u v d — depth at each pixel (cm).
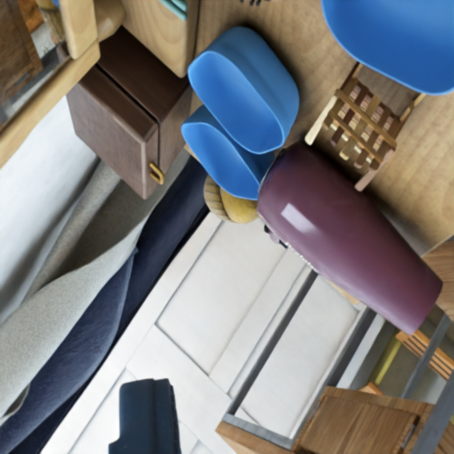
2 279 113.2
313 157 61.2
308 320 268.9
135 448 12.0
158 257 149.6
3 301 120.1
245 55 54.2
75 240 118.9
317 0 48.5
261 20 55.3
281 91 55.3
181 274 266.0
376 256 59.3
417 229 61.6
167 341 259.1
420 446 105.8
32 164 97.3
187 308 264.4
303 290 211.1
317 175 60.2
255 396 259.3
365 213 59.9
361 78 51.4
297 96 56.9
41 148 97.0
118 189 129.6
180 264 266.9
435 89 39.4
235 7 56.6
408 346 263.9
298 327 267.7
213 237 272.6
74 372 138.3
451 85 38.2
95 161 122.3
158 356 257.3
